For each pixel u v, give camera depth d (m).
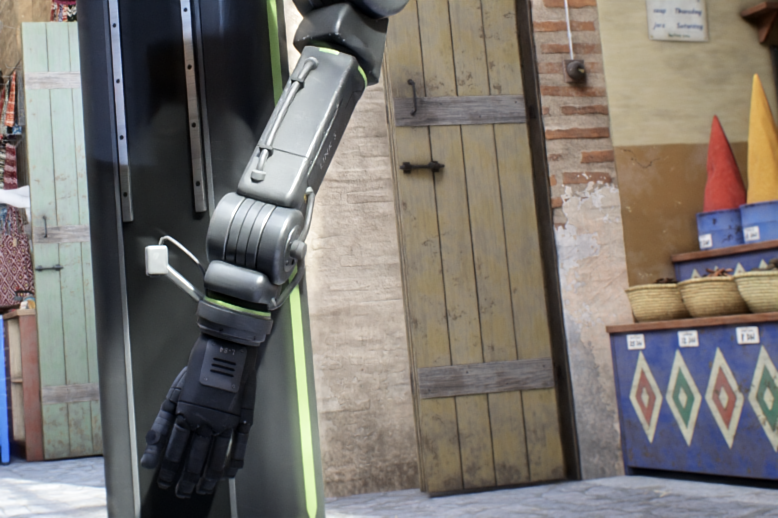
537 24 4.694
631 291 4.449
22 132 9.362
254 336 1.209
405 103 4.476
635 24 4.795
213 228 1.211
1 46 10.922
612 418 4.534
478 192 4.498
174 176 1.460
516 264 4.494
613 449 4.517
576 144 4.662
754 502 3.627
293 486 1.386
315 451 1.431
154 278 1.461
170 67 1.475
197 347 1.214
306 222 1.229
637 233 4.664
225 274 1.206
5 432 7.388
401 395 4.659
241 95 1.436
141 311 1.465
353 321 4.650
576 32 4.733
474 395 4.381
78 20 1.550
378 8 1.328
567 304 4.553
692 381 4.148
